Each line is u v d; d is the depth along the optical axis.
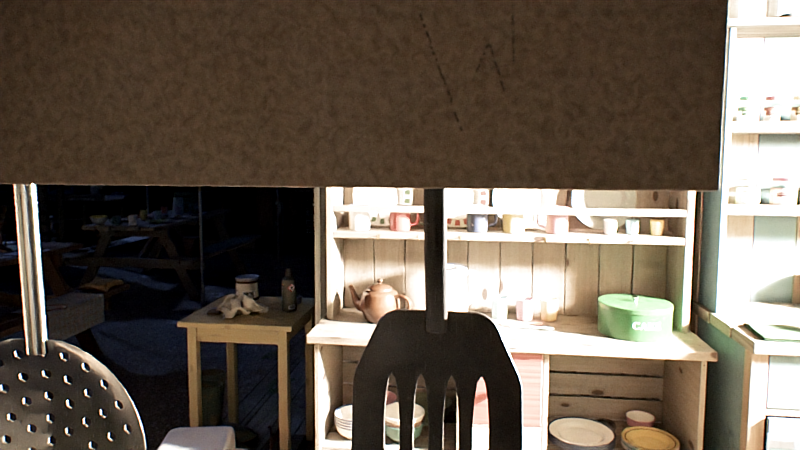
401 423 0.267
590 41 0.210
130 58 0.232
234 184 0.232
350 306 2.297
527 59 0.213
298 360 4.140
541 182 0.216
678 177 0.210
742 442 1.726
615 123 0.211
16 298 4.321
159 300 5.815
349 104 0.223
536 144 0.216
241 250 8.803
